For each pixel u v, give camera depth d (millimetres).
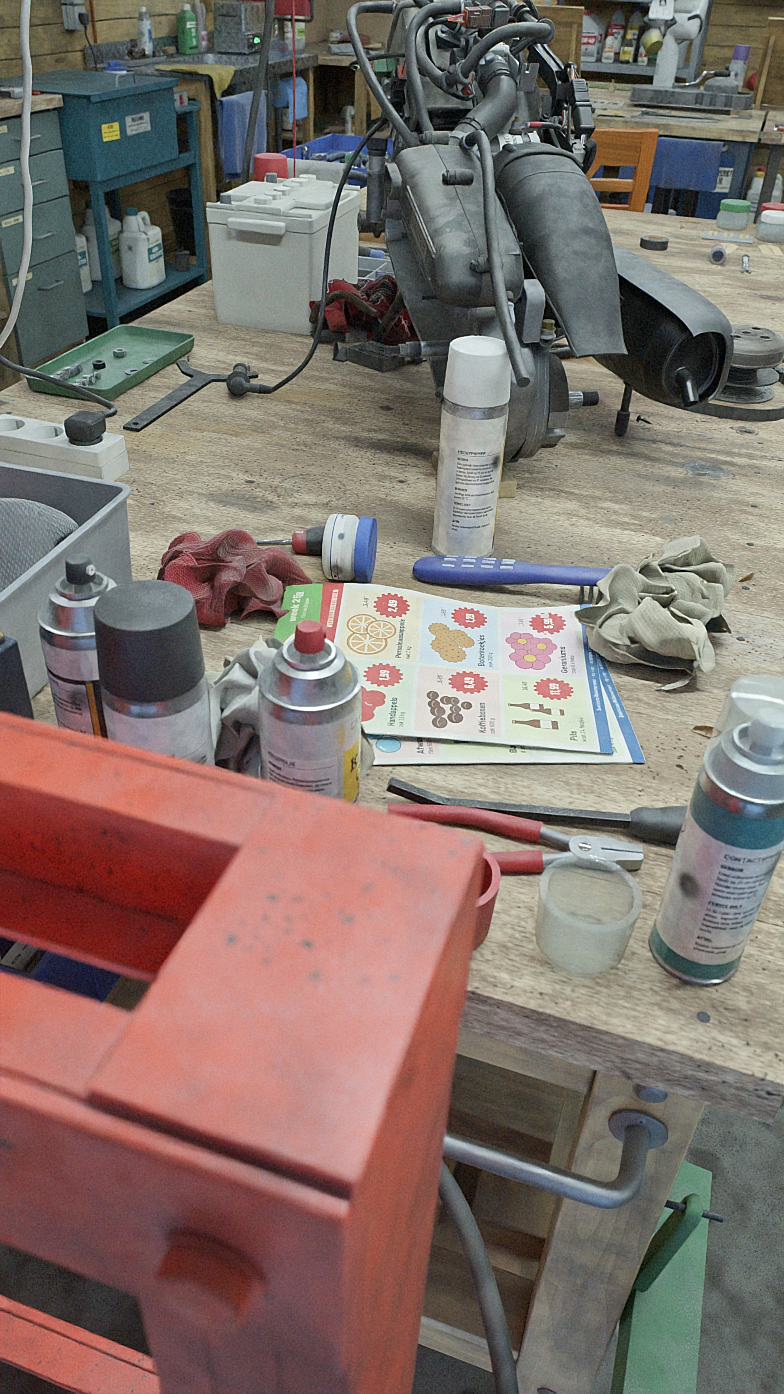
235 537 960
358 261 1923
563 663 891
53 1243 247
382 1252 258
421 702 833
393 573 1013
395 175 1066
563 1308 858
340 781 621
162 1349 283
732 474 1237
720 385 1148
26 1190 233
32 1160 222
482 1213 997
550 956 634
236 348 1547
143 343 1541
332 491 1158
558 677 874
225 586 888
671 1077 596
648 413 1391
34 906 341
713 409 1386
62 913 339
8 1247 1296
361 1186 200
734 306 1832
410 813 718
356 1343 248
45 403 1340
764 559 1064
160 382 1418
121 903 342
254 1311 230
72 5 3964
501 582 977
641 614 859
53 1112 209
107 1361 625
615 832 725
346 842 268
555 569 969
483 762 778
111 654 566
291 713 584
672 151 3537
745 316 1784
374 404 1381
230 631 917
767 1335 1246
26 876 352
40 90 3425
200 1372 283
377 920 247
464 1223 635
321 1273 208
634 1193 644
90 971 1179
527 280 1032
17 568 806
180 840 277
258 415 1334
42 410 1320
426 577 992
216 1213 208
